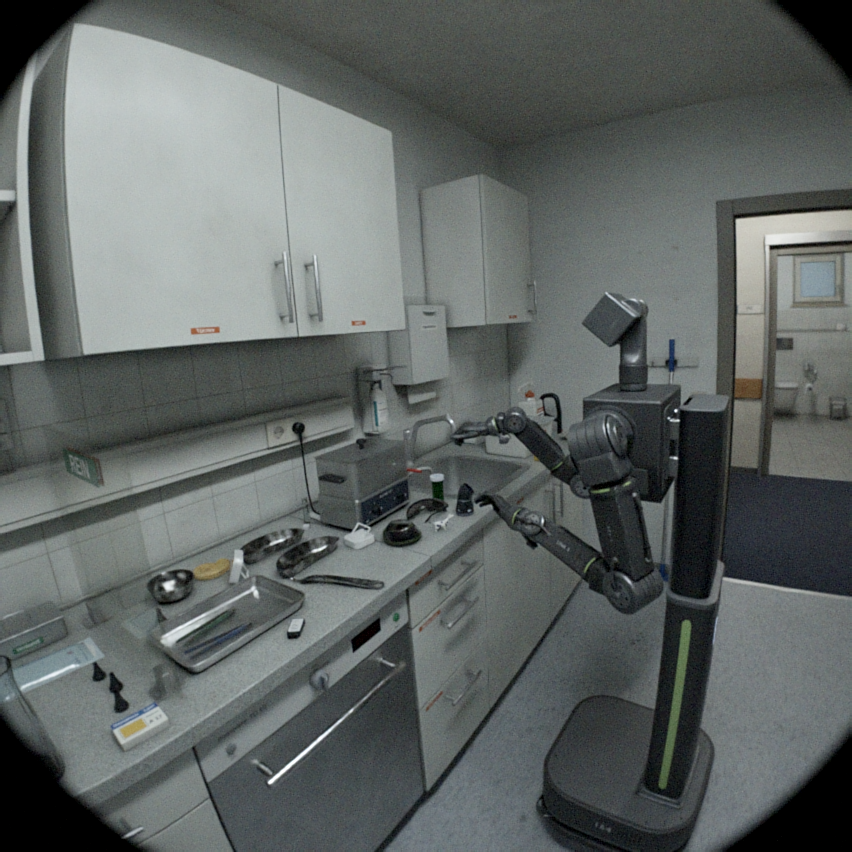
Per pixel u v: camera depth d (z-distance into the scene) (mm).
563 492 2152
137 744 630
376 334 1907
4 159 728
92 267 776
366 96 1796
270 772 795
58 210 757
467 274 2038
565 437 2302
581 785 1148
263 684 794
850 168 1778
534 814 1291
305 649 876
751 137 1997
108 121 767
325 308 1245
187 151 903
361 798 1066
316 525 1466
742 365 3978
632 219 2393
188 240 924
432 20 1443
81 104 722
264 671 811
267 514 1507
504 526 1638
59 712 676
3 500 865
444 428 2364
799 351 6041
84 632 918
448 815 1313
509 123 2349
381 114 1876
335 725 911
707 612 943
